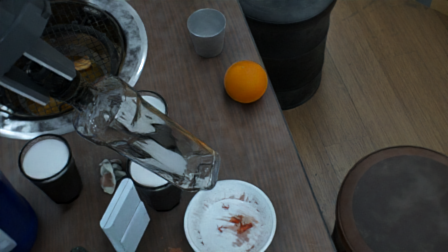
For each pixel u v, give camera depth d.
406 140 1.801
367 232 1.175
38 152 0.877
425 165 1.251
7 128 1.026
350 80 1.936
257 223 0.892
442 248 1.146
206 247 0.866
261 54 1.650
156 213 0.926
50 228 0.920
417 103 1.874
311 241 0.888
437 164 1.252
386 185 1.227
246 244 0.879
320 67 1.822
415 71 1.944
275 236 0.895
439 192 1.212
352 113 1.865
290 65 1.682
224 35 1.122
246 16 1.526
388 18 2.079
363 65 1.968
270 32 1.540
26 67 1.218
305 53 1.655
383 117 1.851
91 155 0.990
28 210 0.892
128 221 0.830
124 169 0.972
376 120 1.846
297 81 1.763
